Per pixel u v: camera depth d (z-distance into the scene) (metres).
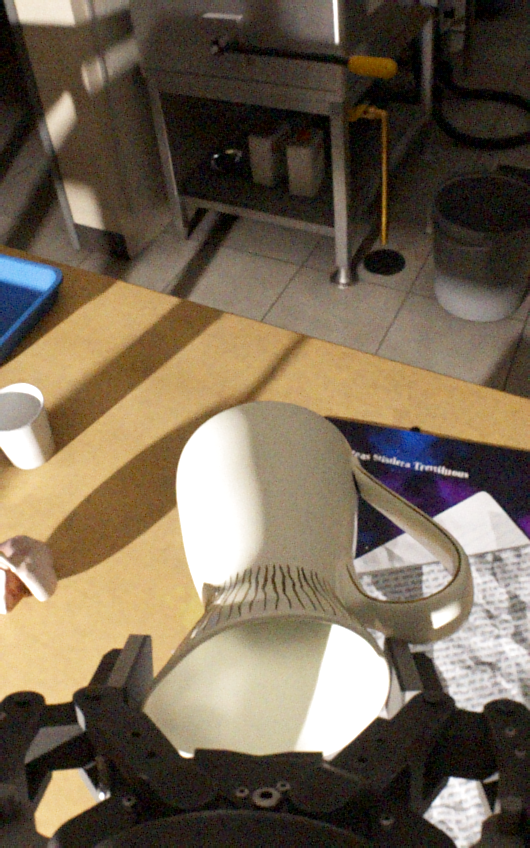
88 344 0.693
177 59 1.865
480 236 1.685
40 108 2.034
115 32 1.932
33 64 1.954
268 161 2.100
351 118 1.760
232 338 0.678
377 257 2.132
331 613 0.190
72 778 0.388
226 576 0.223
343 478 0.267
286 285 2.084
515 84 2.946
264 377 0.634
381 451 0.557
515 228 1.913
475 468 0.533
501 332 1.836
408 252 2.138
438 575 0.467
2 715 0.165
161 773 0.135
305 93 1.736
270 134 2.072
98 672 0.201
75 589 0.492
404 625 0.206
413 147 2.613
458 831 0.340
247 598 0.197
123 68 2.001
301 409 0.287
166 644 0.454
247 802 0.137
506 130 2.646
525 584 0.453
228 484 0.252
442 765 0.166
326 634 0.233
